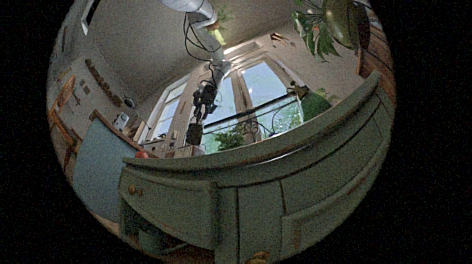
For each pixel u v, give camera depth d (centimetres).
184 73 244.3
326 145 10.2
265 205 9.0
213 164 16.0
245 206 10.1
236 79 141.0
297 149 13.0
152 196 14.4
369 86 6.1
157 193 14.9
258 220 7.4
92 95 162.6
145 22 185.6
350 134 7.8
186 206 11.4
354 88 33.5
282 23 187.8
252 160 13.9
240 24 208.3
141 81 294.6
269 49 126.7
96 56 182.2
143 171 24.5
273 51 118.0
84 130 108.0
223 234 6.7
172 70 278.2
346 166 5.4
